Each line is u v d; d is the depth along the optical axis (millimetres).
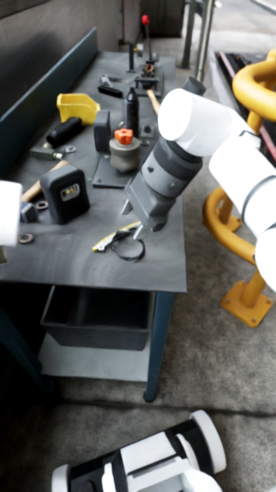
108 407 1196
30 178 784
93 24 2241
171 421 1170
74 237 631
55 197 601
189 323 1488
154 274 568
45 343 1121
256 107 969
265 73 1216
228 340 1431
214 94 4025
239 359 1366
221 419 1184
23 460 1059
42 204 704
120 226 663
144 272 571
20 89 1145
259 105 955
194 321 1497
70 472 895
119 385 1258
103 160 846
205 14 2676
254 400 1241
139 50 1445
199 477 434
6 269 560
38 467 1047
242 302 1541
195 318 1510
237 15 9948
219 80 4502
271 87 1349
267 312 1557
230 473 1061
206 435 973
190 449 599
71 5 1693
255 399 1244
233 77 4205
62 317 1124
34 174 798
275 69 1267
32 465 1050
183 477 471
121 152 733
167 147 433
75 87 1319
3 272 554
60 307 1103
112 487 537
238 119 413
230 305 1537
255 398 1247
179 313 1527
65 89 1249
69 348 1112
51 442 1102
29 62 1207
